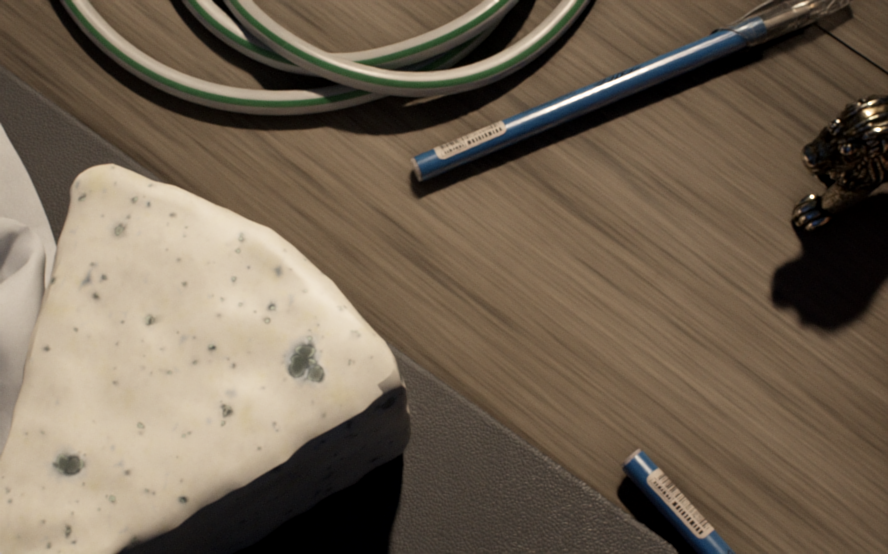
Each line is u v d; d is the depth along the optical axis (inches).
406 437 14.28
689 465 15.11
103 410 12.43
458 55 16.28
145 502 12.16
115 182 13.02
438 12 16.67
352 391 12.48
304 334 12.58
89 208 12.97
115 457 12.26
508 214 15.94
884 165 14.60
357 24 16.62
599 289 15.68
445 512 14.84
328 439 12.55
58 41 16.55
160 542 12.29
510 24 16.63
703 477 15.08
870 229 15.89
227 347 12.57
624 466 14.80
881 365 15.44
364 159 16.13
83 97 16.34
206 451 12.29
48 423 12.36
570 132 16.23
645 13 16.67
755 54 16.52
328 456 13.15
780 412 15.28
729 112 16.31
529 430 15.22
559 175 16.07
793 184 16.05
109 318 12.67
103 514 12.14
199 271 12.72
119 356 12.55
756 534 14.90
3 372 13.44
